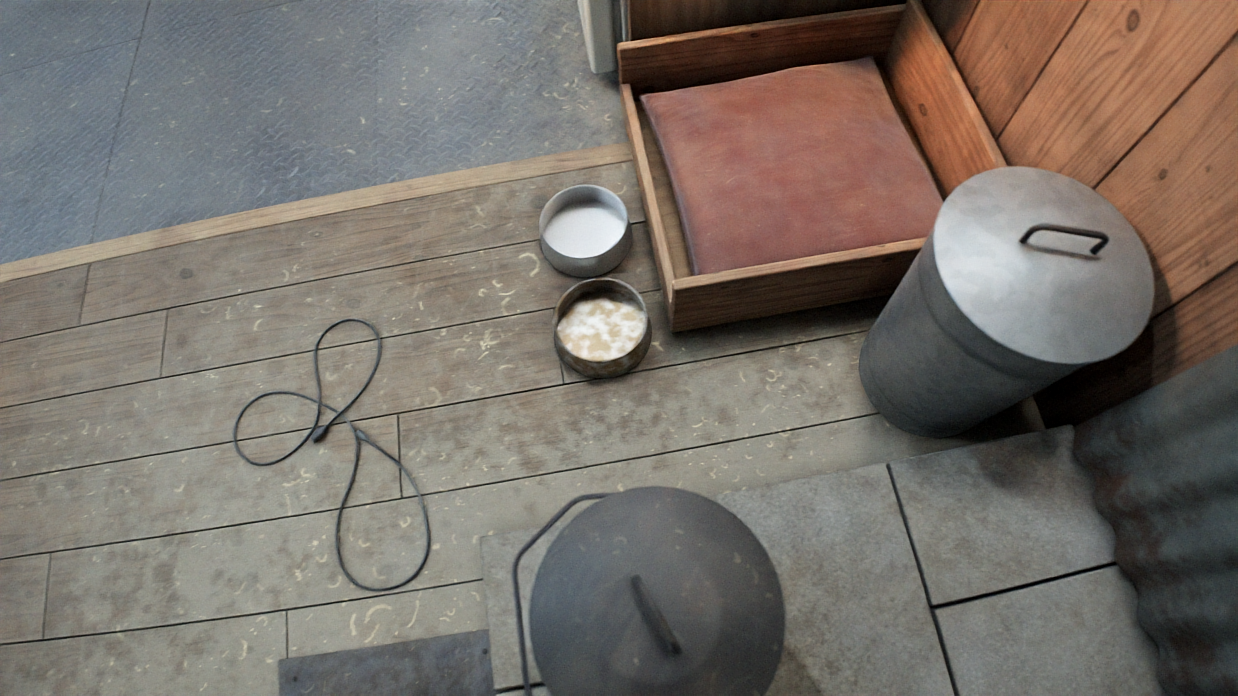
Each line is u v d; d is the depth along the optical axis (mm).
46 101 1387
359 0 1445
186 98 1356
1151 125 694
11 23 1516
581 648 587
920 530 849
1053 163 870
